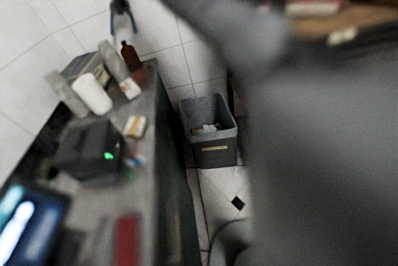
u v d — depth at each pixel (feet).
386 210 0.226
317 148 0.307
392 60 1.539
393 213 0.222
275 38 0.666
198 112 4.043
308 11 1.591
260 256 0.360
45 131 2.564
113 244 1.220
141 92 2.625
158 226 1.345
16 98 2.311
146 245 1.173
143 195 1.436
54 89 2.351
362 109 0.328
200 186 3.712
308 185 0.274
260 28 0.697
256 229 0.413
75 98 2.524
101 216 1.433
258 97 0.446
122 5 2.328
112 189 1.581
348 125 0.317
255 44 0.699
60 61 3.308
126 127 2.151
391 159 0.261
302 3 1.681
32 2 2.921
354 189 0.252
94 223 1.411
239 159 3.835
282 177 0.296
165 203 1.651
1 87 2.164
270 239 0.267
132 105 2.456
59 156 1.652
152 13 2.822
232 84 3.229
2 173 1.945
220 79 3.596
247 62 0.737
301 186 0.276
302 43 0.618
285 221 0.257
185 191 2.805
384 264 0.198
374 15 1.319
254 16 0.723
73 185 1.777
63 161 1.582
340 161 0.282
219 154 3.422
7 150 2.051
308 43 0.617
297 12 1.667
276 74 0.613
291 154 0.315
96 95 2.360
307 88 0.406
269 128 0.370
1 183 1.912
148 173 1.570
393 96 0.326
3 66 2.252
